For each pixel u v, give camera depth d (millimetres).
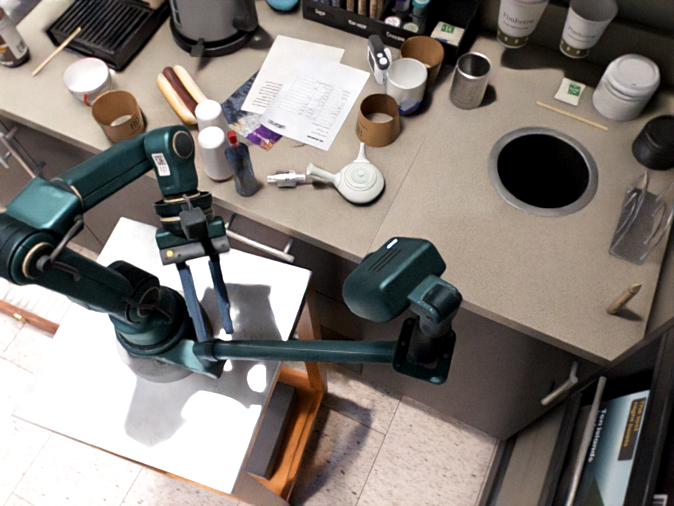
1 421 1776
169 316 813
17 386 1825
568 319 923
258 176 1060
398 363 611
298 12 1254
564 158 1113
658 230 993
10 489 1687
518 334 1007
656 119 1023
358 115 1062
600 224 1001
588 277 956
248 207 1031
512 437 1588
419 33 1143
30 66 1197
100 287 666
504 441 1647
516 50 1191
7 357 1869
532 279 956
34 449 1737
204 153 990
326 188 1046
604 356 895
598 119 1105
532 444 1379
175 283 1016
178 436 897
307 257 1141
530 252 979
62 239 583
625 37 1097
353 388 1801
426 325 531
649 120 1041
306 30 1228
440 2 1187
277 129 1106
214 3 1109
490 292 947
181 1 1107
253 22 1120
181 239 684
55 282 590
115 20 1231
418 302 498
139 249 1048
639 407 701
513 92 1140
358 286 525
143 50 1211
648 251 939
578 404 833
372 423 1752
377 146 1082
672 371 551
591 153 1069
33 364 1857
